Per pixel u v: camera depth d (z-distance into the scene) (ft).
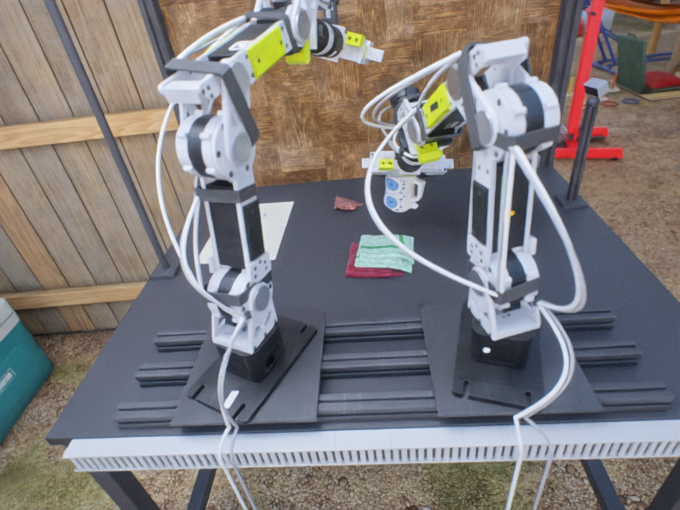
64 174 5.155
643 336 2.368
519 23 3.618
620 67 13.760
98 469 2.223
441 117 2.025
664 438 1.901
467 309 2.486
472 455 2.025
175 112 4.030
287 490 4.380
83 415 2.350
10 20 4.206
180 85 1.610
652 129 10.855
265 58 1.853
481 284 1.957
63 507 4.495
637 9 14.331
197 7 3.632
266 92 4.021
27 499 4.611
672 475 2.496
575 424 2.001
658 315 2.481
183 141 1.726
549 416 2.038
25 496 4.642
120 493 2.651
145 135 4.874
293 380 2.240
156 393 2.419
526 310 2.082
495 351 2.082
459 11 3.582
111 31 4.260
